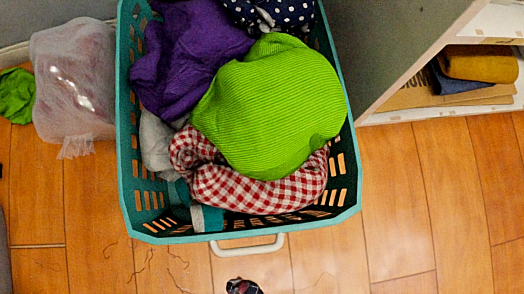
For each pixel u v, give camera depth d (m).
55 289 0.762
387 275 0.697
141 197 0.600
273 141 0.366
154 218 0.634
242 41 0.518
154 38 0.585
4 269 0.751
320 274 0.715
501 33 0.302
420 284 0.682
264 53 0.465
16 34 0.787
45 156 0.839
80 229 0.788
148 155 0.573
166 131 0.592
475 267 0.671
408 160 0.747
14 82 0.867
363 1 0.481
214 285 0.732
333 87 0.369
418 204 0.723
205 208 0.527
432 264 0.688
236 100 0.379
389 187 0.739
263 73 0.367
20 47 0.838
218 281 0.734
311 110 0.356
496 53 0.535
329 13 0.656
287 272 0.723
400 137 0.761
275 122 0.359
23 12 0.707
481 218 0.695
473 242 0.685
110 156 0.820
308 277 0.716
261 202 0.478
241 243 0.747
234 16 0.482
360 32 0.520
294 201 0.478
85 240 0.781
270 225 0.511
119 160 0.532
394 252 0.706
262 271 0.729
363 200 0.740
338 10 0.601
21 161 0.844
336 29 0.634
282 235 0.485
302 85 0.359
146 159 0.576
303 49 0.393
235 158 0.396
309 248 0.730
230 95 0.387
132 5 0.647
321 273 0.715
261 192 0.483
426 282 0.681
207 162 0.487
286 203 0.478
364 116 0.590
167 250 0.759
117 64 0.570
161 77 0.595
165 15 0.573
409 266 0.695
